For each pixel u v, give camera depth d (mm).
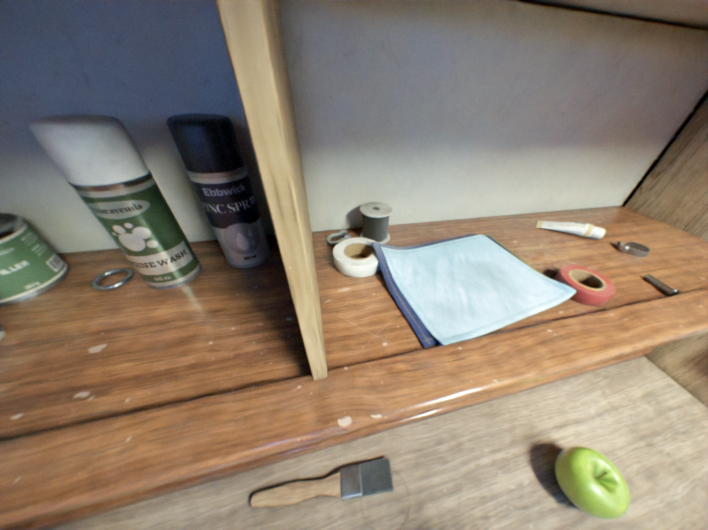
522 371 217
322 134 322
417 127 347
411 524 335
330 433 175
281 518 334
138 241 247
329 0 247
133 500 325
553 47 326
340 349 237
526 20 300
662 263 385
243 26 68
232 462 162
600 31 329
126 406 189
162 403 192
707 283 350
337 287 305
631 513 355
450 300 291
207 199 263
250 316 263
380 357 233
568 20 311
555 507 356
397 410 187
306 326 156
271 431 172
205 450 161
